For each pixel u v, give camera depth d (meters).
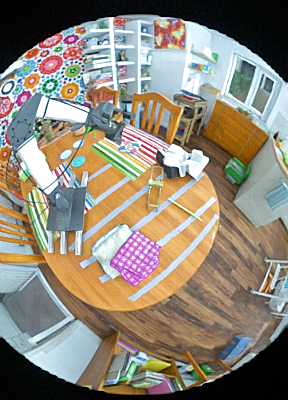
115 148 0.651
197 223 0.472
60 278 0.370
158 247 0.431
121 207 0.502
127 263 0.391
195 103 1.045
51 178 0.315
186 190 0.536
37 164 0.245
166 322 0.799
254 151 1.237
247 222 1.217
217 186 1.436
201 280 0.980
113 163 0.601
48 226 0.434
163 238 0.450
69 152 0.653
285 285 0.356
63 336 0.405
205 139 1.882
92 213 0.491
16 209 1.205
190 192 0.532
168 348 0.615
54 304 0.815
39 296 0.821
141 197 0.520
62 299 0.863
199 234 0.453
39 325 0.593
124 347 0.550
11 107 0.422
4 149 0.694
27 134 0.158
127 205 0.505
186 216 0.485
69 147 0.682
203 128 2.072
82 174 0.577
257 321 0.501
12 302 0.627
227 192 1.401
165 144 0.667
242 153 1.467
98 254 0.385
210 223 0.470
